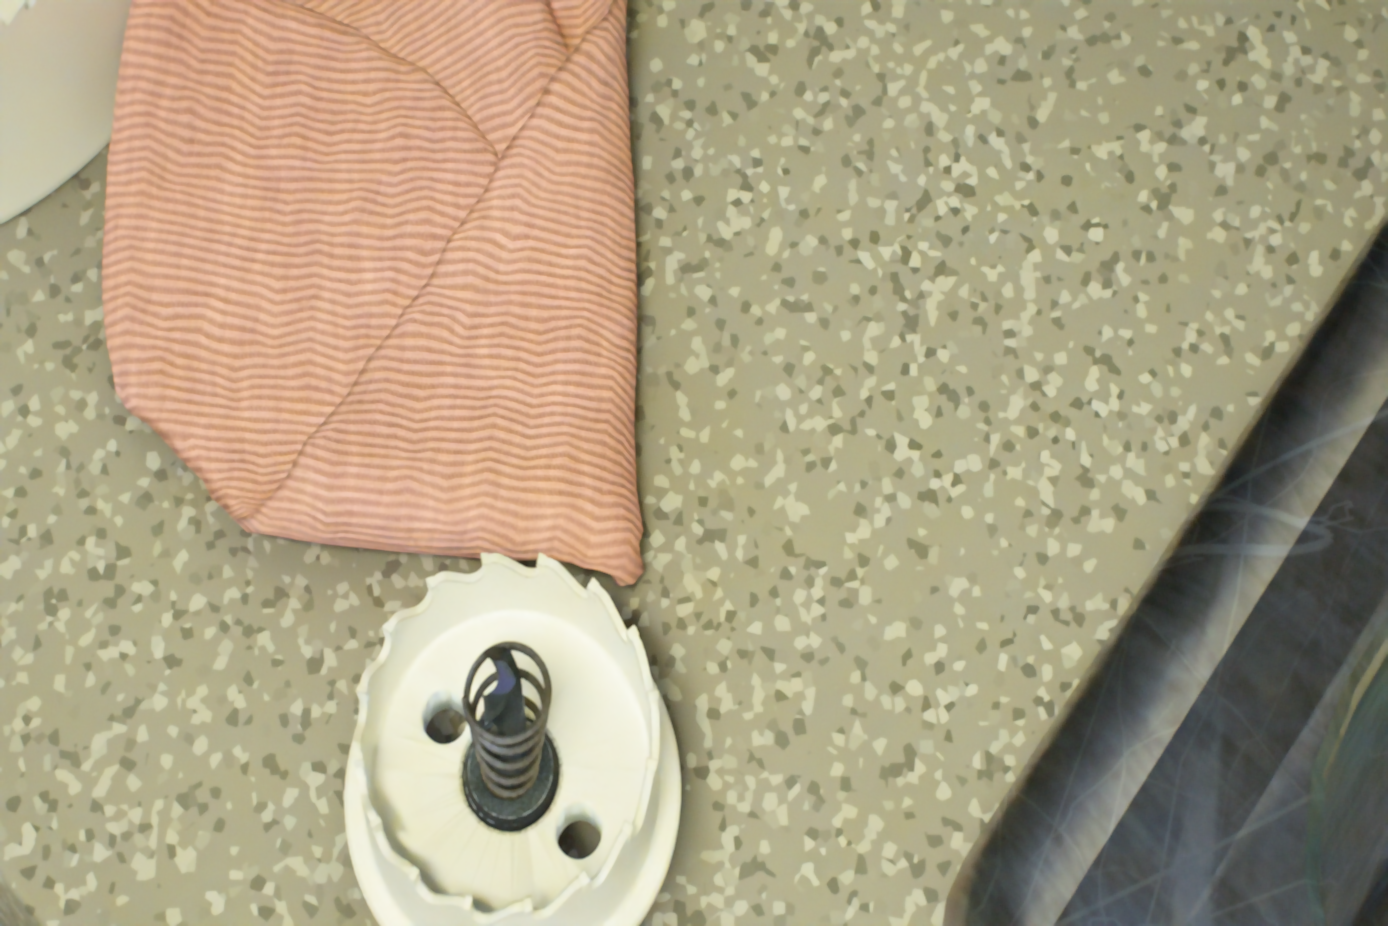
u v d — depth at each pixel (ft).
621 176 1.492
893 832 1.364
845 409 1.472
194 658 1.417
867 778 1.377
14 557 1.447
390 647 1.285
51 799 1.385
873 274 1.510
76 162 1.547
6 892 1.382
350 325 1.476
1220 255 1.509
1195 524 1.423
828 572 1.429
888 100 1.561
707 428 1.469
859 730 1.389
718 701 1.398
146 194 1.484
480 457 1.402
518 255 1.455
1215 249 1.510
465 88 1.528
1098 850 1.347
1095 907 1.335
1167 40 1.574
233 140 1.510
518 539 1.394
